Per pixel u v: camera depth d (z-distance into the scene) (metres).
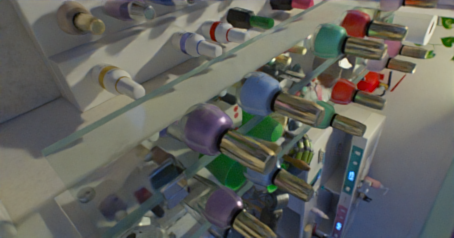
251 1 0.490
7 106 0.338
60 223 0.220
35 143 0.305
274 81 0.228
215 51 0.357
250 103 0.231
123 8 0.344
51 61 0.316
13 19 0.313
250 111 0.236
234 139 0.184
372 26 0.320
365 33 0.345
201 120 0.193
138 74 0.379
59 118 0.340
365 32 0.327
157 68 0.398
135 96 0.295
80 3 0.314
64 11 0.300
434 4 0.369
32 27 0.303
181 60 0.425
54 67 0.321
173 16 0.400
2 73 0.323
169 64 0.411
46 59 0.329
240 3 0.472
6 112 0.340
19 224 0.223
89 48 0.331
